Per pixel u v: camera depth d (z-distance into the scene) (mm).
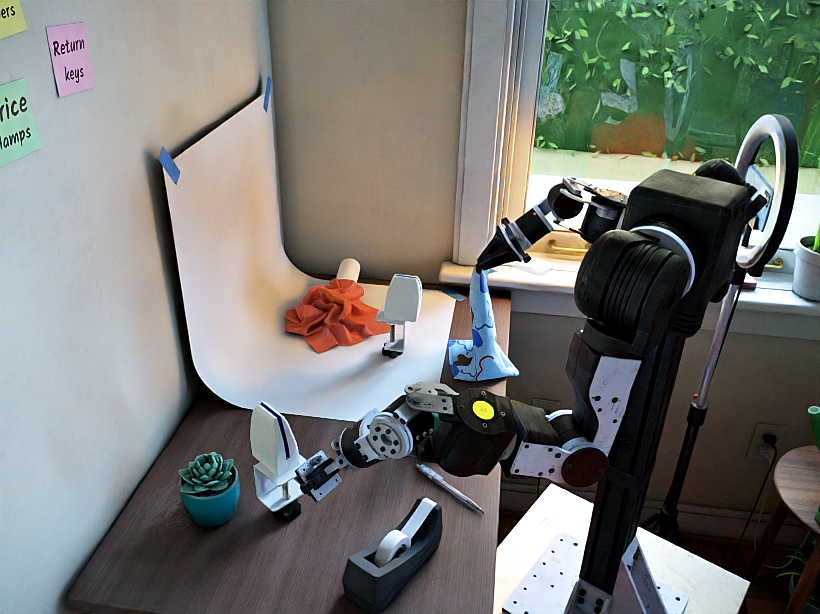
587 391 807
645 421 1011
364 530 1035
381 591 897
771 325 1648
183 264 1161
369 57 1504
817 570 1344
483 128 1517
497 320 1557
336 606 923
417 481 1124
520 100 1584
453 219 1655
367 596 900
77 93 868
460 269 1664
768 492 1904
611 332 797
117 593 932
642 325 755
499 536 1986
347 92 1546
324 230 1717
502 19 1407
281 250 1661
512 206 1708
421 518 983
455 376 1367
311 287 1570
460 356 1430
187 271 1179
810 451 1481
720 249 824
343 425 1237
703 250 825
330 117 1579
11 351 793
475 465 842
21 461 829
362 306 1588
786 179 1113
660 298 732
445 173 1603
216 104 1277
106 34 918
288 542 1012
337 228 1710
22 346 811
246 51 1394
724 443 1848
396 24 1463
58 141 841
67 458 920
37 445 856
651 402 982
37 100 797
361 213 1681
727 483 1910
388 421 786
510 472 832
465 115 1513
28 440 838
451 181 1610
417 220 1669
